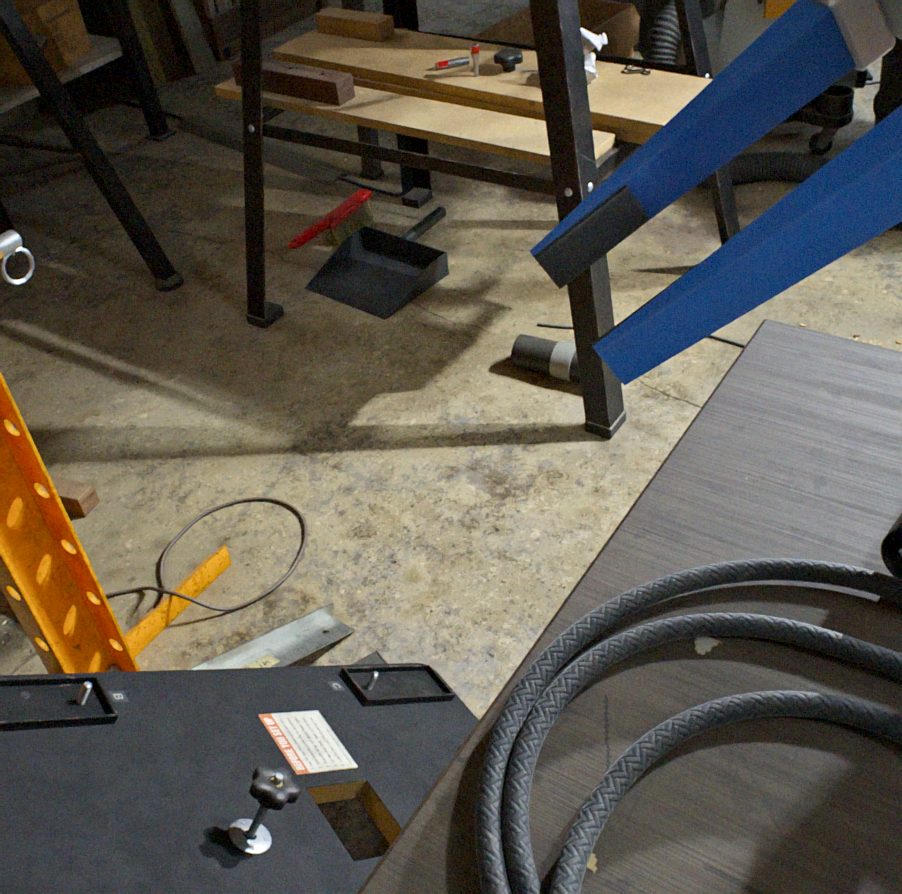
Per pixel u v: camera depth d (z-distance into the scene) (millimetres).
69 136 1909
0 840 774
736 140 285
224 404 1801
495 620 1375
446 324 1927
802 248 240
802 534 366
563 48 1360
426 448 1659
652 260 2031
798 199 238
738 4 2095
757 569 346
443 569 1454
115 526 1587
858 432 405
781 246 239
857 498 377
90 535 1577
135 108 2909
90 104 2965
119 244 2293
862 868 274
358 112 1675
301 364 1872
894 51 1937
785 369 439
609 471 1577
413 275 2066
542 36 1368
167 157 2630
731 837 284
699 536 370
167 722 980
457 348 1864
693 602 348
